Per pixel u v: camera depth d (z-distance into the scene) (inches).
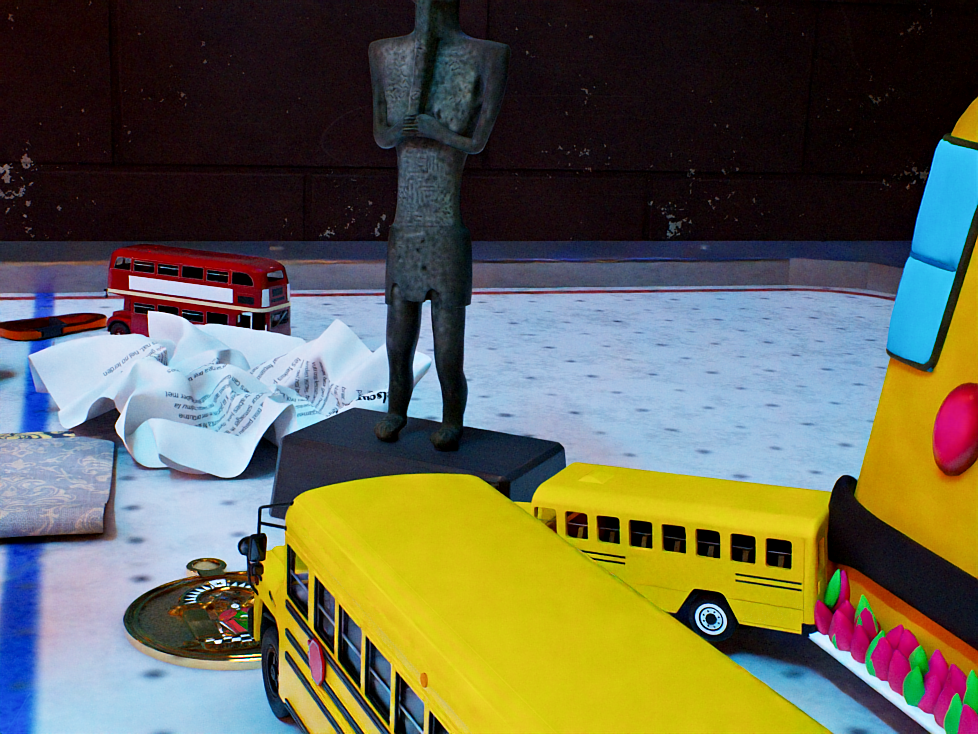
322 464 20.57
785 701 9.69
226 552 19.57
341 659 12.39
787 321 37.94
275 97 59.36
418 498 13.39
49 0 55.99
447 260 19.92
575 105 63.10
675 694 9.57
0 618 17.11
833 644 15.77
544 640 10.36
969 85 68.39
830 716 15.47
